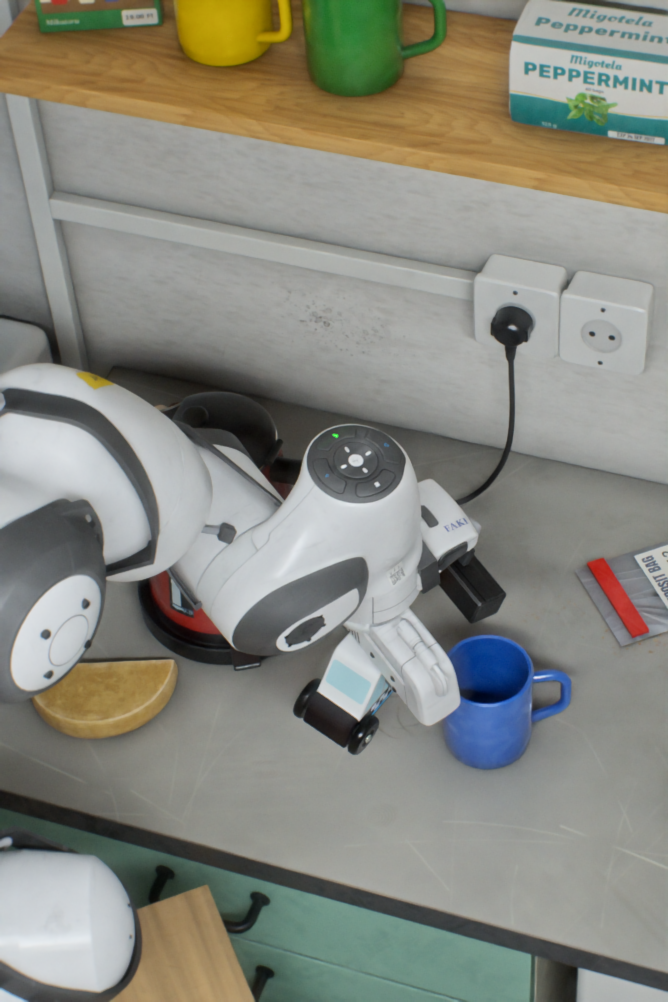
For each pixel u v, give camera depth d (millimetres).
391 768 1801
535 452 2071
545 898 1704
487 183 1839
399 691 1591
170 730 1837
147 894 1914
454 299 1955
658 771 1791
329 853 1741
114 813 1776
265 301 2041
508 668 1803
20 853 1271
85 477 1103
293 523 1390
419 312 1982
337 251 1942
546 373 1986
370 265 1932
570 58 1536
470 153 1570
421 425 2097
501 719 1743
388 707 1849
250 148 1901
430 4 1719
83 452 1100
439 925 1715
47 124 1964
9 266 2129
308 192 1917
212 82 1646
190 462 1198
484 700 1844
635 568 1948
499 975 1807
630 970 1666
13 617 1005
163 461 1161
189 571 1419
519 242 1876
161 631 1891
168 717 1848
